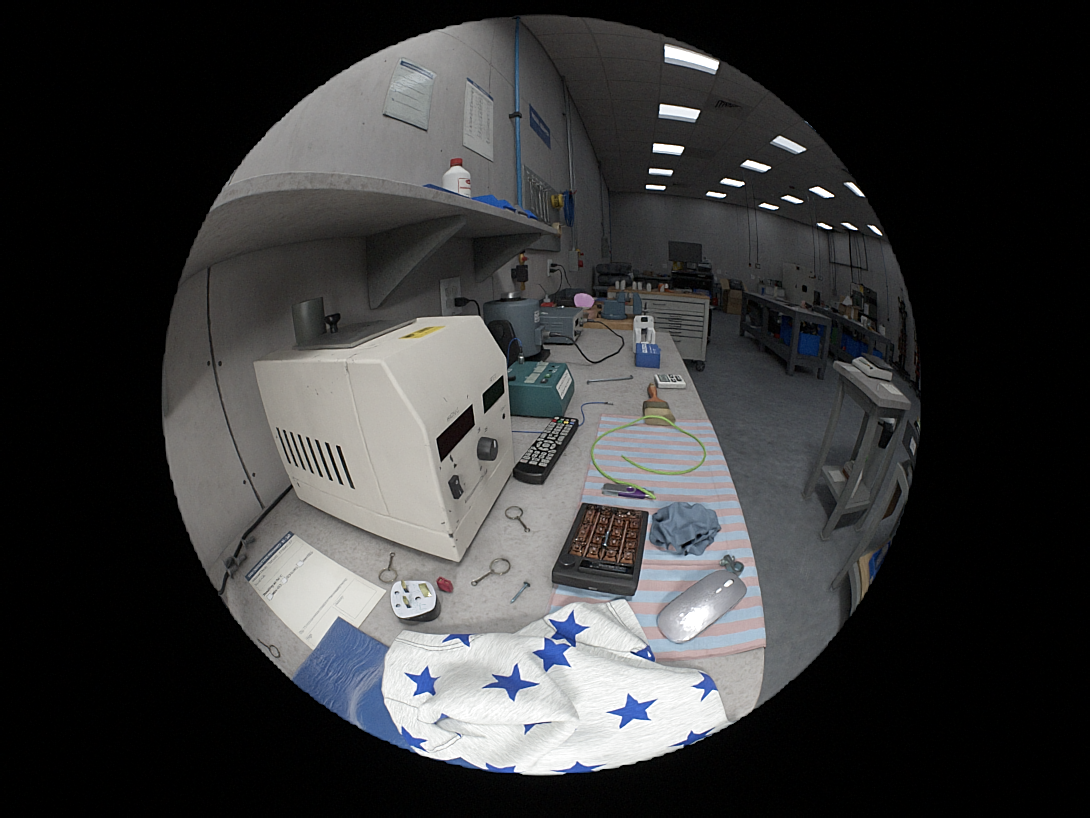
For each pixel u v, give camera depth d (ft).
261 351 1.368
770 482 5.632
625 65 5.916
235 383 1.183
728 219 26.686
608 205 28.734
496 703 0.501
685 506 1.283
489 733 0.469
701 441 1.937
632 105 9.460
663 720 0.468
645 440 2.007
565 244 9.414
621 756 0.334
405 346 0.994
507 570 1.134
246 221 0.616
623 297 5.718
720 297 28.181
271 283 1.353
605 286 15.979
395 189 1.087
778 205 20.639
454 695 0.516
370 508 1.157
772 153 10.010
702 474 1.631
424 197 1.296
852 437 6.492
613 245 31.224
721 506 1.369
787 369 11.636
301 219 0.981
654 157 16.684
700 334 11.481
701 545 1.155
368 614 0.875
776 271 27.070
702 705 0.477
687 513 1.228
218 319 0.991
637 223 29.676
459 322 1.327
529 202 5.619
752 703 0.362
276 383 1.069
